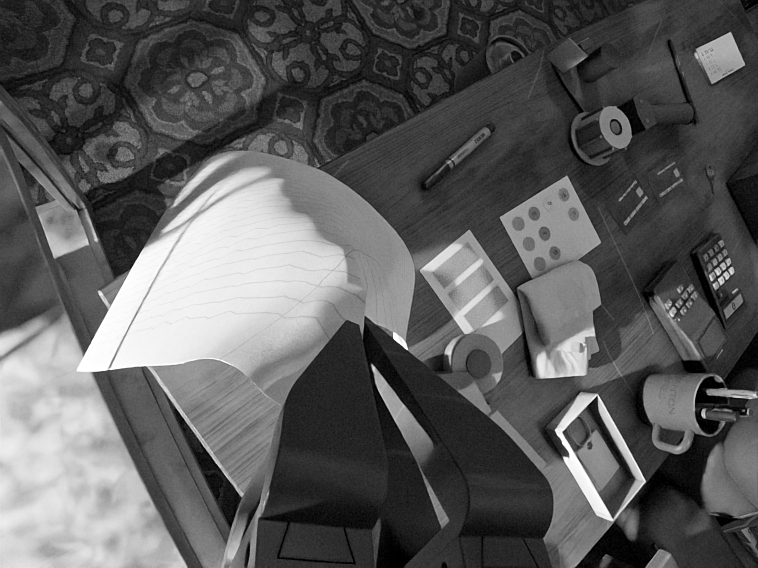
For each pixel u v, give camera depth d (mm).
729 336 774
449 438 98
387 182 565
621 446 628
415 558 97
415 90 1455
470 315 586
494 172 625
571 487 615
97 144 1105
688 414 592
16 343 411
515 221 627
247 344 140
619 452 640
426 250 574
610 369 662
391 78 1428
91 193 1090
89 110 1104
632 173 722
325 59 1354
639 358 685
